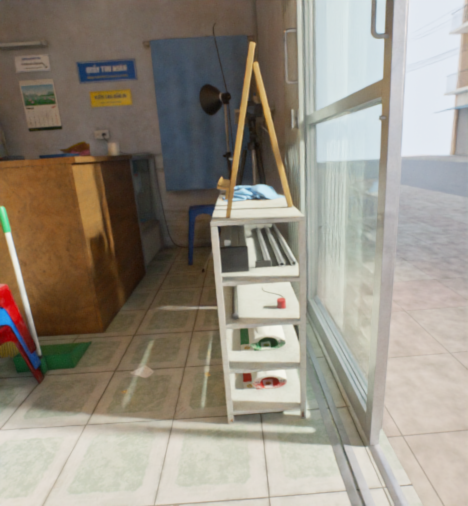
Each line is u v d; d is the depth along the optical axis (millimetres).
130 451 1032
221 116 2921
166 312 1957
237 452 1009
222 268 1048
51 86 2879
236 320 1045
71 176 1536
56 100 2911
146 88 2916
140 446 1049
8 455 1038
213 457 996
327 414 1127
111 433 1105
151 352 1562
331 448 1002
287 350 1151
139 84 2905
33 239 1610
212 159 3021
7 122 2948
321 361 1422
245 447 1025
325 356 1455
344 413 1133
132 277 2289
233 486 904
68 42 2795
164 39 2743
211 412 1175
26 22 2743
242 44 2769
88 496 897
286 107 1574
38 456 1030
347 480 897
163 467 972
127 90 2910
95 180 1777
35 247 1621
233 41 2760
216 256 955
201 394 1268
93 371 1441
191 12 2768
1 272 1649
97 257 1743
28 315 1362
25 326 1326
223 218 971
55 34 2775
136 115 2973
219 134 2963
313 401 1198
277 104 1896
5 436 1113
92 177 1741
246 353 1148
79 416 1187
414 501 835
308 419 1118
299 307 1014
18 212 1572
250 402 1142
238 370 1061
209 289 2254
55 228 1599
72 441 1080
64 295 1694
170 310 1979
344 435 1041
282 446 1020
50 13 2732
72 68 2850
